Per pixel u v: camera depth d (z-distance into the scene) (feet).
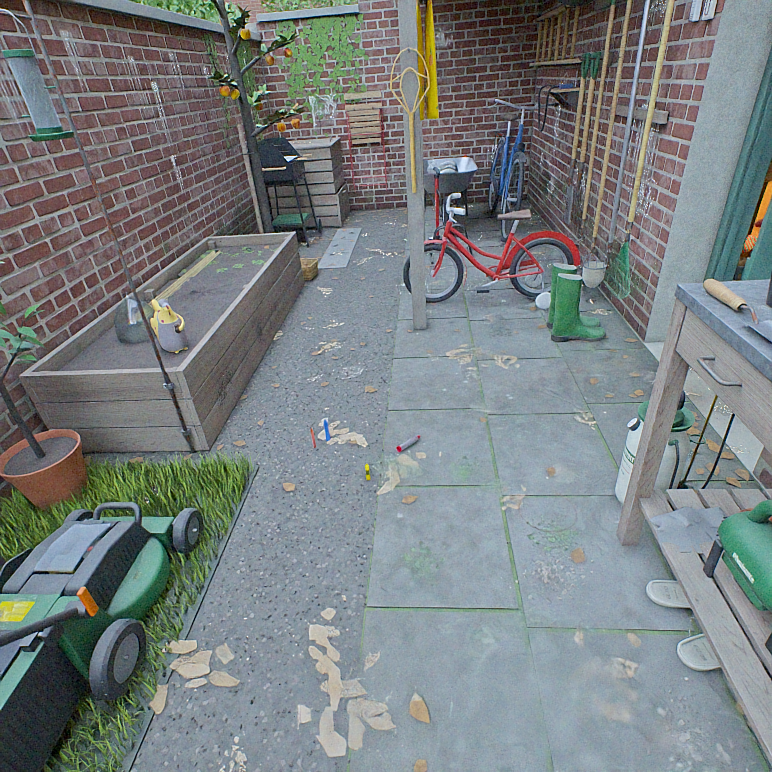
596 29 10.670
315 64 16.633
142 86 9.625
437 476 6.180
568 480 5.958
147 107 9.795
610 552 5.048
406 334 9.649
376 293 11.636
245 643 4.510
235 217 14.055
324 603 4.801
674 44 7.411
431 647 4.346
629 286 8.662
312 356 9.174
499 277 10.362
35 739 3.565
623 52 8.716
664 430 4.299
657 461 4.486
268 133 17.231
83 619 3.966
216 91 13.023
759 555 3.414
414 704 3.958
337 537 5.482
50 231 7.176
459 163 16.631
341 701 4.037
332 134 17.735
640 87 8.572
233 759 3.751
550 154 14.879
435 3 15.578
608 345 8.691
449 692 4.024
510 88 16.651
